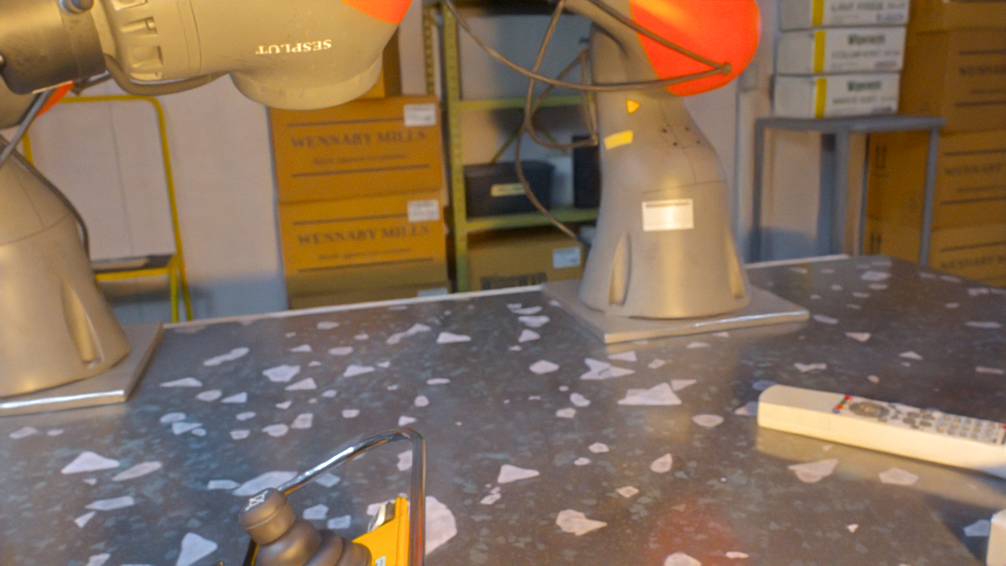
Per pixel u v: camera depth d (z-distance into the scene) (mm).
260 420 828
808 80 3414
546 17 3127
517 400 851
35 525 644
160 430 814
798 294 1198
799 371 898
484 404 844
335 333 1107
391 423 807
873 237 3865
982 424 685
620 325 1043
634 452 723
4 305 886
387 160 3067
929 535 578
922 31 3448
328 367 975
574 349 1001
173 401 889
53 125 3164
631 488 661
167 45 431
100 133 3214
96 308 972
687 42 972
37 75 416
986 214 3588
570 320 1120
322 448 758
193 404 878
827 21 3331
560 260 3389
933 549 561
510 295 1261
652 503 637
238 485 694
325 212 3051
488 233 3612
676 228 1058
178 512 654
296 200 3003
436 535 605
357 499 662
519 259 3338
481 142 3626
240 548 599
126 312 3388
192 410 861
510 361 968
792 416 742
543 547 584
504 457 724
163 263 3077
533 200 1309
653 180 1057
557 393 865
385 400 866
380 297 3176
